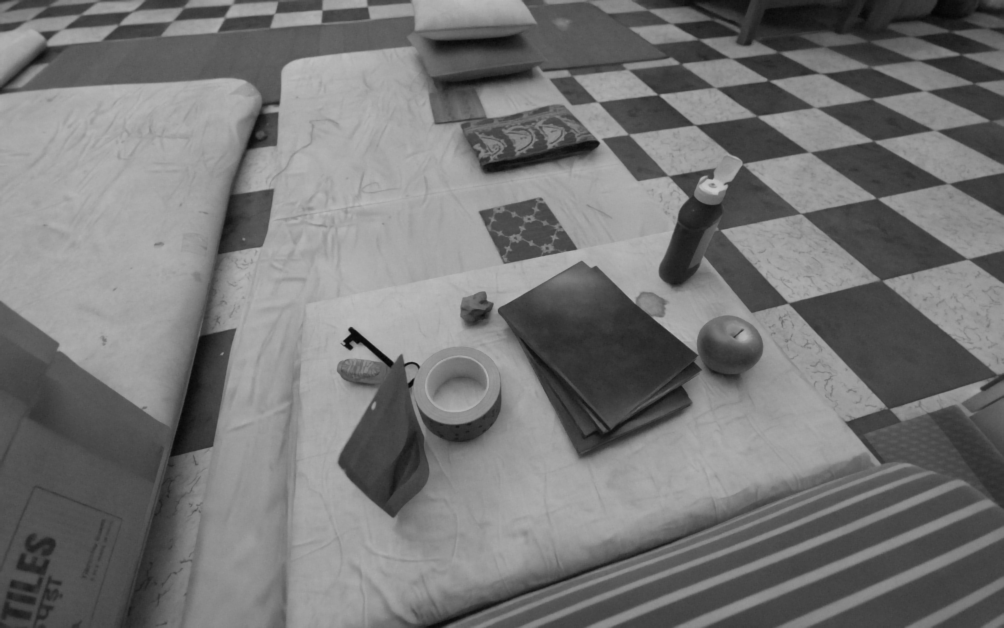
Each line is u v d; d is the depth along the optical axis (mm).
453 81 1434
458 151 1126
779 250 995
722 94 1573
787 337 827
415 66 1524
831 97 1555
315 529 468
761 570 358
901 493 406
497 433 542
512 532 464
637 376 541
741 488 495
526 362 614
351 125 1227
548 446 531
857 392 746
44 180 1044
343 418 556
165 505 626
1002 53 1855
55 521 419
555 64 1755
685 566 373
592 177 1043
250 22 2167
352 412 562
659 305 684
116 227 922
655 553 406
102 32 2057
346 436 540
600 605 351
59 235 905
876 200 1127
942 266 958
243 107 1336
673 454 522
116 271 827
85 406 480
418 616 424
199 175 1058
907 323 849
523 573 443
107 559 469
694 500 486
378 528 469
